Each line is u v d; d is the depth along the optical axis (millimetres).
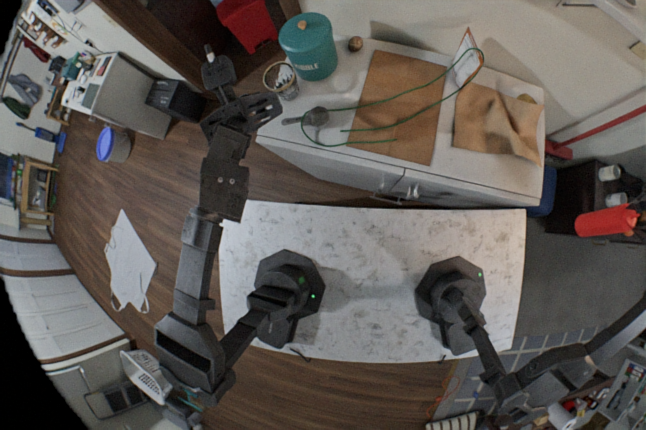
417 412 1129
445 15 514
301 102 607
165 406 939
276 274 526
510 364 1191
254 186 1423
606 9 187
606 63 423
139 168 1433
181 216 1375
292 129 594
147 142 1474
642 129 574
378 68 622
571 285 1299
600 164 956
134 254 1290
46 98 1034
